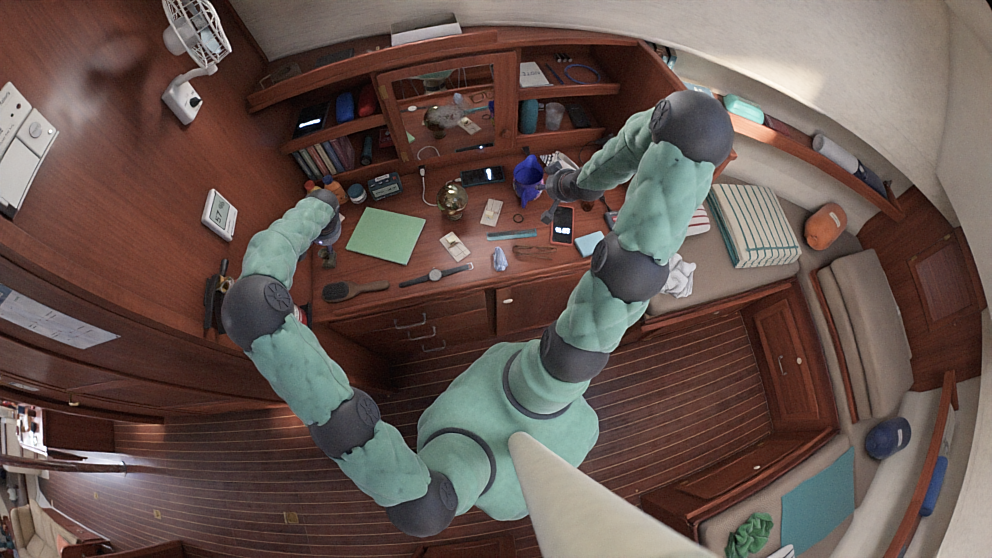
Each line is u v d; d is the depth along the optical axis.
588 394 1.624
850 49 0.380
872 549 0.513
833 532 0.733
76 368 0.456
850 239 1.239
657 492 1.380
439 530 0.427
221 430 1.575
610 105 1.011
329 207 0.597
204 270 0.512
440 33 0.668
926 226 0.712
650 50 0.700
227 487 1.452
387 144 1.122
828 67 0.488
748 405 1.538
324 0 0.592
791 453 1.021
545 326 1.754
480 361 0.728
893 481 0.661
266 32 0.646
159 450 1.499
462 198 0.957
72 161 0.192
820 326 1.124
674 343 1.693
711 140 0.273
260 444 1.555
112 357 0.458
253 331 0.330
